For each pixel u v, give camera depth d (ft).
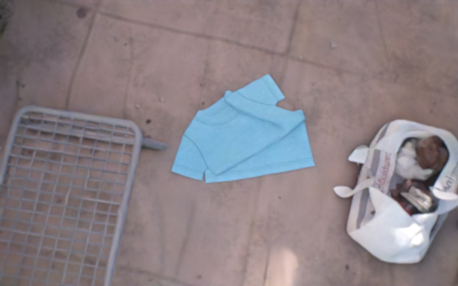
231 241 4.929
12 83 5.233
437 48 5.522
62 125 5.143
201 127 5.183
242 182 5.077
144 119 5.195
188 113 5.228
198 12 5.513
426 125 5.301
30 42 5.352
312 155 5.172
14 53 5.314
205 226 4.955
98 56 5.338
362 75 5.409
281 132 5.162
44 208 4.934
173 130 5.180
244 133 5.171
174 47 5.396
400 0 5.654
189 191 5.033
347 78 5.396
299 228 4.988
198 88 5.301
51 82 5.253
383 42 5.513
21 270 4.784
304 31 5.507
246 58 5.408
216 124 5.190
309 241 4.960
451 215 5.077
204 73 5.346
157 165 5.083
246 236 4.941
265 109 5.250
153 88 5.282
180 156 5.108
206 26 5.481
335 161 5.168
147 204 4.978
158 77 5.314
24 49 5.330
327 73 5.403
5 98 5.190
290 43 5.468
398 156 5.005
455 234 5.033
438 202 4.918
